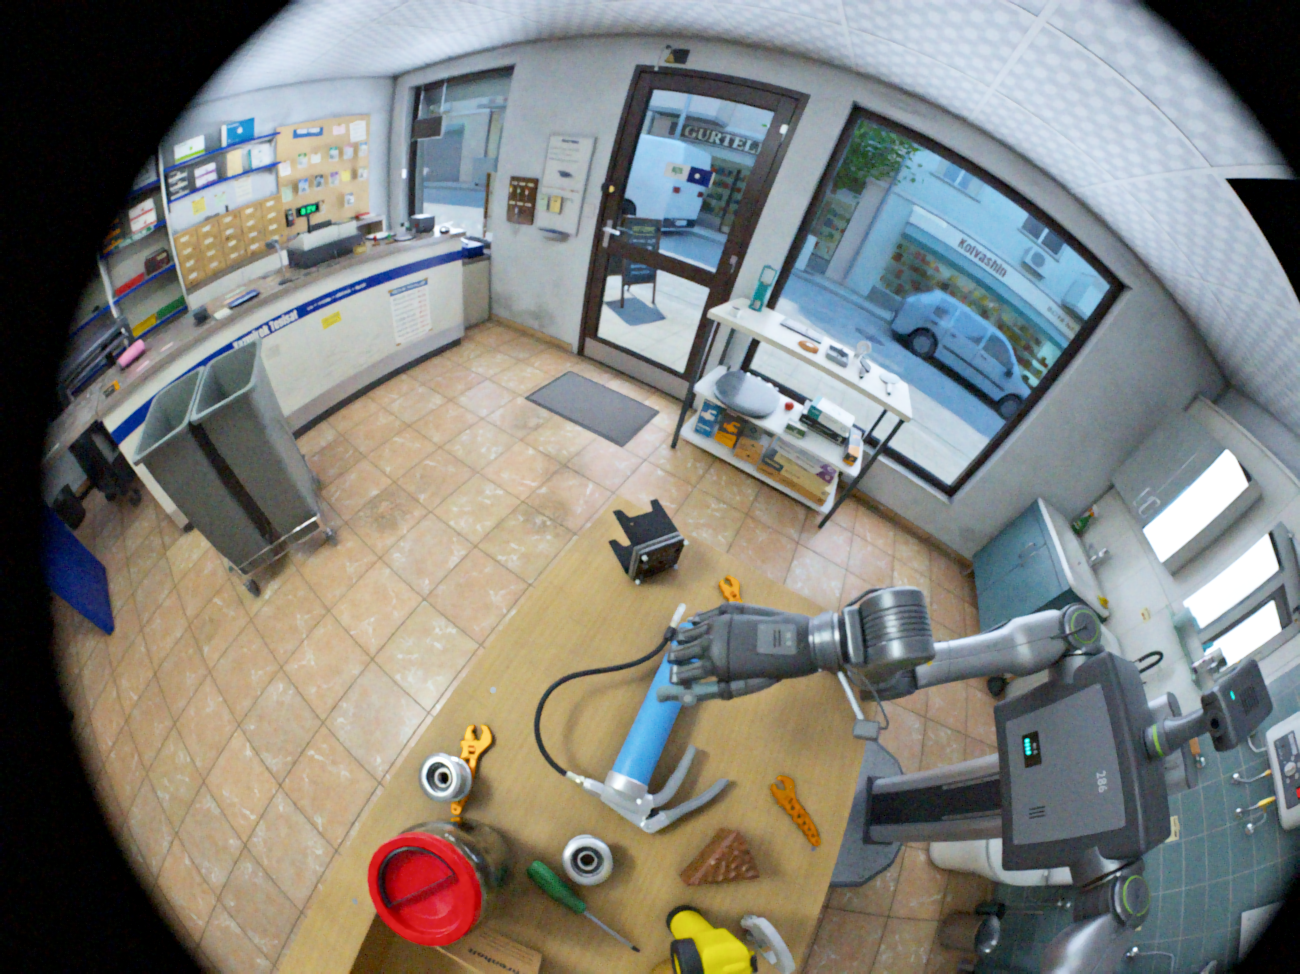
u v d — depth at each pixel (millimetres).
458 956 181
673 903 379
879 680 492
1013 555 1937
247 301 705
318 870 480
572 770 467
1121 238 830
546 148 1551
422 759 390
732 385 2035
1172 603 980
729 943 248
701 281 1991
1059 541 1584
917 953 838
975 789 708
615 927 334
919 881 1076
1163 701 357
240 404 554
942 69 579
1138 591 1221
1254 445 603
